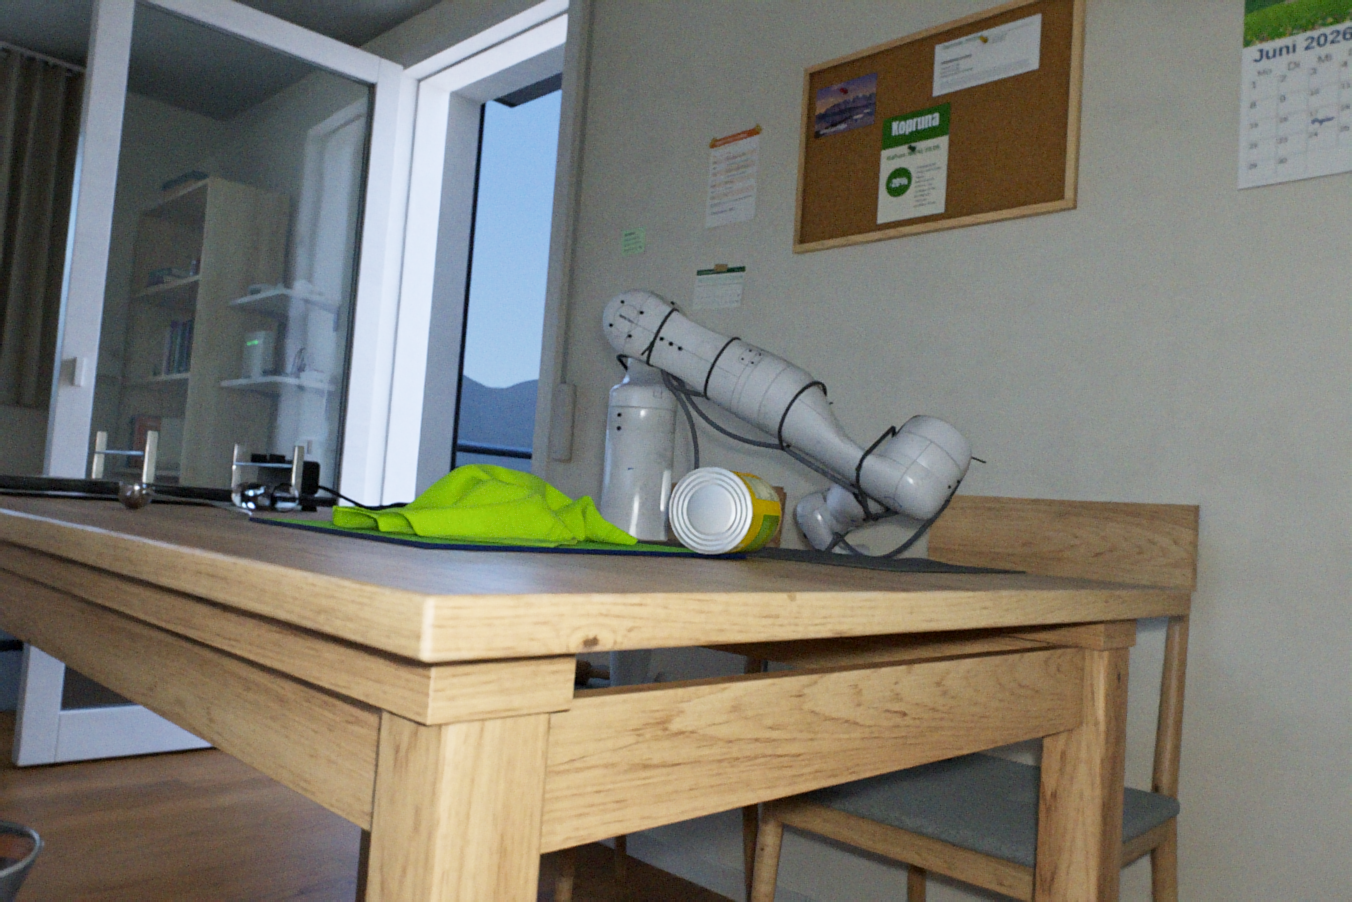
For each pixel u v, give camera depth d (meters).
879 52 2.036
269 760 0.602
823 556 1.100
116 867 2.036
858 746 0.695
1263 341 1.507
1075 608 0.798
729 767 0.601
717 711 0.593
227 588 0.521
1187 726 1.531
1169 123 1.633
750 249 2.249
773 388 1.222
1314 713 1.418
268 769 0.602
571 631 0.438
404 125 3.447
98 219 2.754
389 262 3.411
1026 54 1.807
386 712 0.477
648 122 2.530
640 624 0.467
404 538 0.766
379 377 3.388
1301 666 1.434
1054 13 1.778
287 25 3.104
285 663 0.533
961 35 1.907
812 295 2.114
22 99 3.961
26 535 0.805
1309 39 1.496
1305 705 1.427
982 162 1.851
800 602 0.551
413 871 0.449
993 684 0.829
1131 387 1.637
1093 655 0.949
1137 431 1.624
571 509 0.963
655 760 0.558
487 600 0.408
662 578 0.583
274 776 0.595
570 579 0.524
